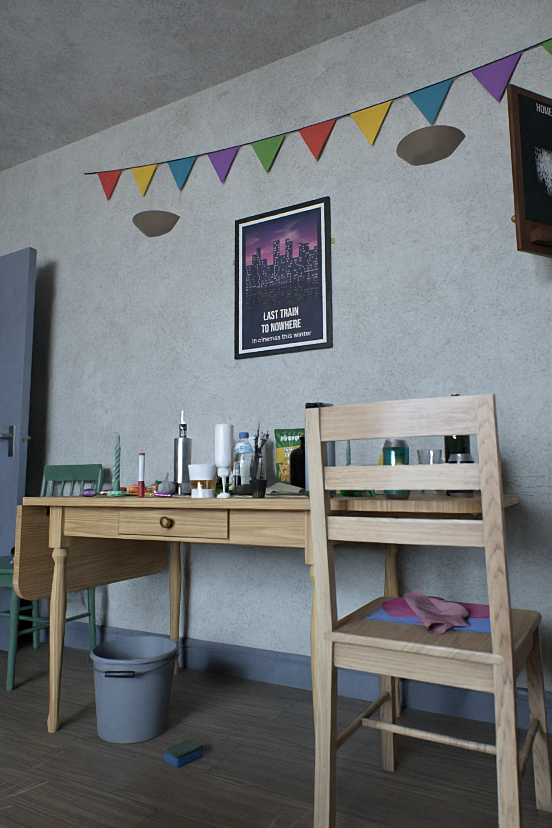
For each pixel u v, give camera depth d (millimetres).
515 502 1721
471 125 2105
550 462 1857
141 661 1721
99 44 2457
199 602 2437
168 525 1631
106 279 2919
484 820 1311
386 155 2254
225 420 2477
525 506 1878
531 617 1359
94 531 1802
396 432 1160
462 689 1896
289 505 1420
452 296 2069
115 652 1934
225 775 1522
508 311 1971
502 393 1951
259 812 1349
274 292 2416
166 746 1693
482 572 1918
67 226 3106
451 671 1117
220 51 2502
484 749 1232
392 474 1171
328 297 2286
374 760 1598
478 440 1090
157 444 2641
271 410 2374
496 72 2067
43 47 2472
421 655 1150
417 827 1286
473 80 2120
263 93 2575
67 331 3014
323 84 2429
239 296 2500
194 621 2439
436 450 2035
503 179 2029
